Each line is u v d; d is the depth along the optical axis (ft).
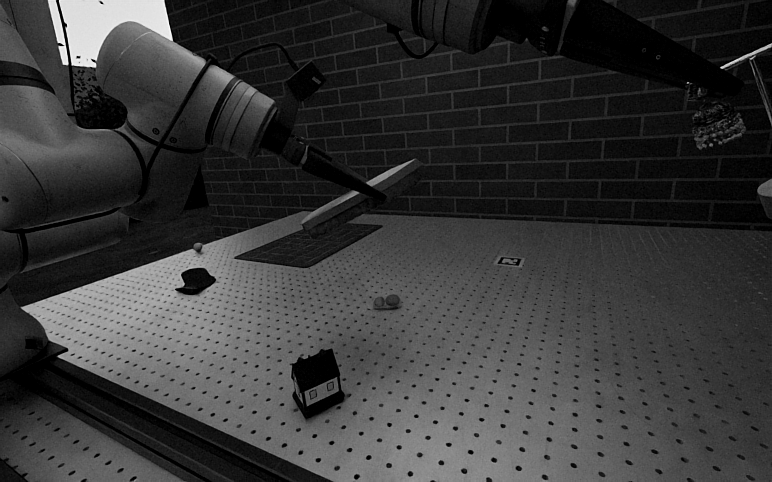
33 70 1.303
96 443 1.477
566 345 1.877
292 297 2.685
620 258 2.940
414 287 2.696
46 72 1.871
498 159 4.423
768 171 3.377
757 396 1.459
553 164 4.168
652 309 2.153
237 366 1.912
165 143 1.563
